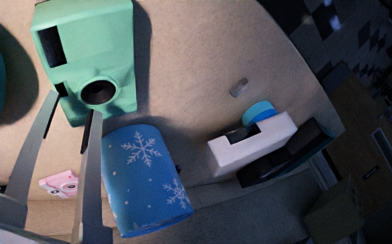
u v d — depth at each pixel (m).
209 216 0.657
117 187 0.239
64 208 0.383
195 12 0.178
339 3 1.563
